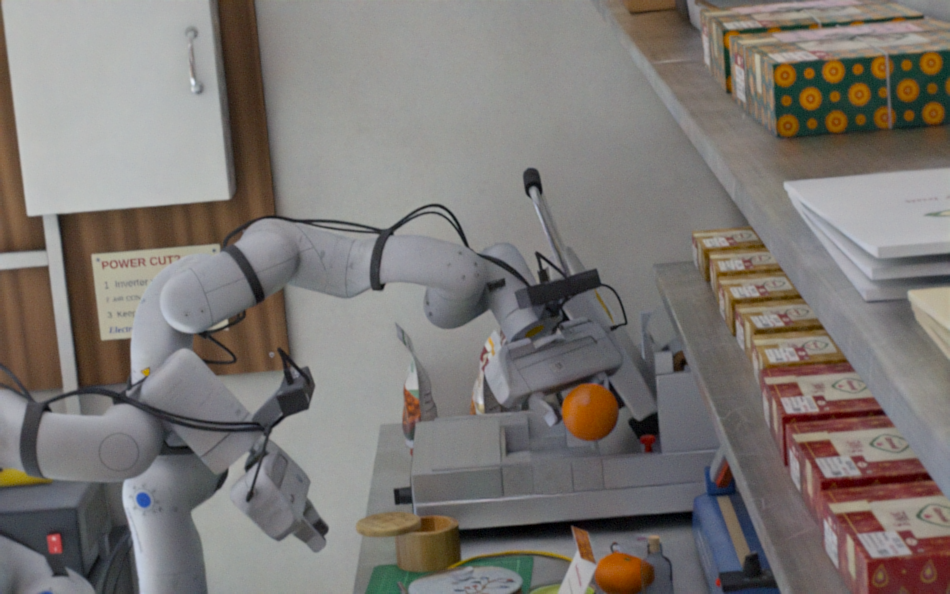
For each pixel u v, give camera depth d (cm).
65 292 398.5
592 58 393.9
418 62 394.3
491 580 293.3
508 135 396.5
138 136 383.9
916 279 112.0
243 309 313.5
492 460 332.8
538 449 354.2
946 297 101.1
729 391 240.4
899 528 174.2
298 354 404.0
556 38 393.3
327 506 409.2
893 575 167.4
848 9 206.4
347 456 407.5
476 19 392.8
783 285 269.9
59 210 386.4
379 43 393.7
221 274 311.2
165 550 326.1
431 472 329.4
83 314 401.0
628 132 396.2
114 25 380.5
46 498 380.8
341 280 317.6
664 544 320.2
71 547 374.9
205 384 257.6
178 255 398.8
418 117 396.0
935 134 162.9
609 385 329.8
